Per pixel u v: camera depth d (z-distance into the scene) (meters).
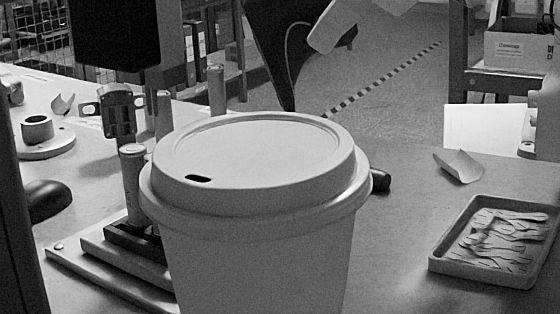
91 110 0.769
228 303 0.220
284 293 0.217
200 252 0.219
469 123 0.820
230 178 0.218
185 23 3.358
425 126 2.919
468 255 0.364
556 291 0.312
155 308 0.355
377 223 0.440
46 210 0.493
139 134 0.676
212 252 0.216
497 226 0.391
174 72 0.376
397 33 4.837
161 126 0.590
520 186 0.455
